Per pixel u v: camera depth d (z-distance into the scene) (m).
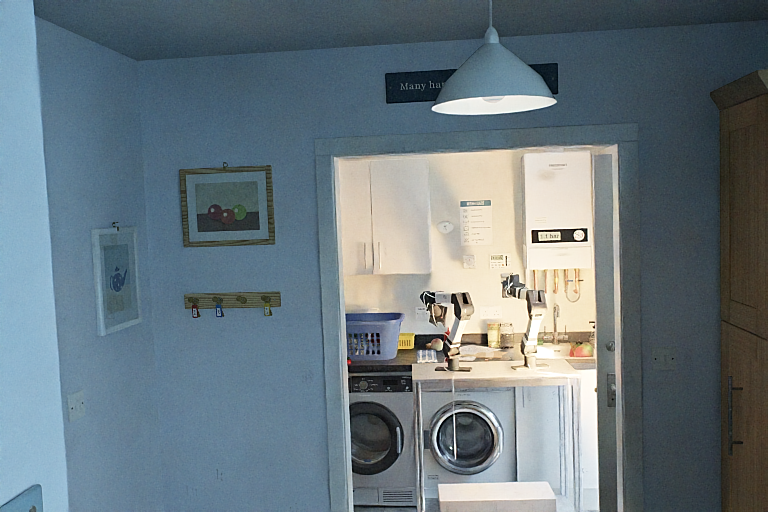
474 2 2.104
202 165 2.709
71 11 2.042
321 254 2.667
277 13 2.141
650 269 2.548
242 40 2.455
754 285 2.164
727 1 2.196
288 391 2.735
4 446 0.598
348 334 4.337
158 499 2.782
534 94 1.428
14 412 0.612
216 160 2.701
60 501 0.677
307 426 2.737
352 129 2.634
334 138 2.630
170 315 2.767
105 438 2.394
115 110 2.530
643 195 2.533
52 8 2.006
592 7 2.206
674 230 2.529
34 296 0.646
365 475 4.330
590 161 4.288
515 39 2.544
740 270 2.271
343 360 2.718
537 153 4.321
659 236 2.537
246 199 2.690
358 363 4.260
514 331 4.711
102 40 2.383
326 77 2.631
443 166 4.685
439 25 2.353
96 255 2.340
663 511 2.606
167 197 2.734
